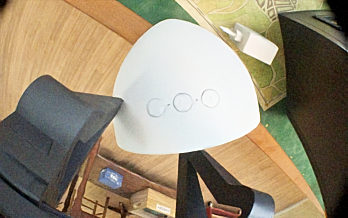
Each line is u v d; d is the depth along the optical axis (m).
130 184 1.469
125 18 0.248
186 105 0.089
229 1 0.217
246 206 0.058
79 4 0.227
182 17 0.243
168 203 1.530
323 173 0.182
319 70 0.157
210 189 0.080
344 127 0.121
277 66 0.278
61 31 0.816
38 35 0.814
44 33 0.811
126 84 0.106
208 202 2.014
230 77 0.095
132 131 0.101
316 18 0.154
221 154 1.416
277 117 0.355
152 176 1.681
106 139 1.371
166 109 0.091
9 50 0.852
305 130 0.248
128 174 1.357
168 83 0.092
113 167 1.308
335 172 0.143
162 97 0.092
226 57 0.101
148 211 1.548
